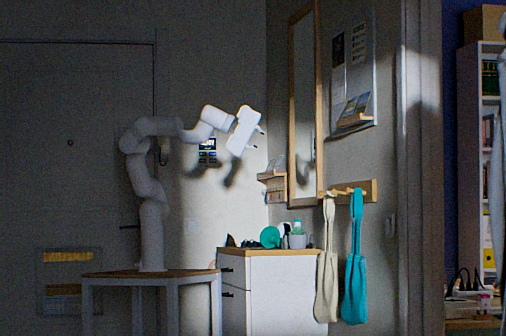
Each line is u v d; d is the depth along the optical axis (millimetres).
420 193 3728
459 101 6227
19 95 5669
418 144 3719
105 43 5788
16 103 5667
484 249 6019
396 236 3847
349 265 4165
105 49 5774
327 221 4577
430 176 3735
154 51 5839
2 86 5645
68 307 5708
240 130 4564
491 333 3994
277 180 5698
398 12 3721
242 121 4559
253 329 4667
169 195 5879
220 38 5929
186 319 5943
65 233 5759
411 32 3698
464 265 6217
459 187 6263
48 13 5689
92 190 5787
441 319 3765
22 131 5681
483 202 6095
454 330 3957
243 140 4565
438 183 3743
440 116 3736
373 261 4123
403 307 3748
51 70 5703
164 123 4665
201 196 5937
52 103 5715
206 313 5970
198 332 5962
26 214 5703
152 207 4738
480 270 5991
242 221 6000
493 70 6076
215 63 5927
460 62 6195
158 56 5833
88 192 5782
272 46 5830
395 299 3875
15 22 5648
